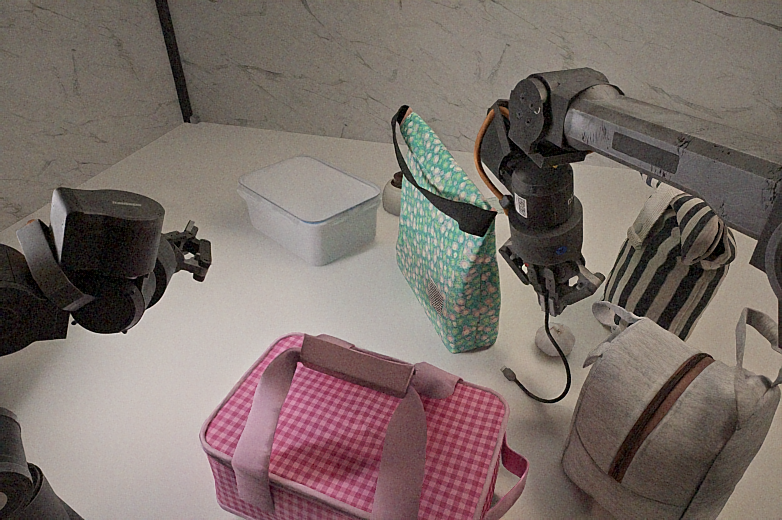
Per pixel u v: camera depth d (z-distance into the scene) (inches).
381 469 17.99
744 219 12.35
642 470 19.17
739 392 17.55
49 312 15.93
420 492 17.46
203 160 49.86
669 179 14.11
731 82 42.57
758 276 35.27
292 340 24.64
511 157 21.79
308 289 34.11
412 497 17.43
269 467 19.41
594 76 18.54
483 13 44.51
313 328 31.12
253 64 52.53
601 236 39.21
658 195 26.19
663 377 19.76
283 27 49.71
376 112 51.77
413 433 18.13
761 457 24.34
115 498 22.68
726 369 20.06
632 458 19.41
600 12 42.28
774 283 11.28
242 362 28.93
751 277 35.18
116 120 48.51
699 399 18.91
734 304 32.96
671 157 13.92
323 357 19.30
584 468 21.27
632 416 19.49
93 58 45.17
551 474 23.52
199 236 39.21
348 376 19.01
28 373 28.39
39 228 16.66
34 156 41.31
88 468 23.83
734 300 33.27
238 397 21.88
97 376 28.18
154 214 17.02
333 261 36.63
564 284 25.53
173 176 47.14
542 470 23.67
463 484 18.84
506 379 27.94
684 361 20.27
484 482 18.87
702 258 22.92
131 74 49.43
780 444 24.91
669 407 19.17
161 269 19.80
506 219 41.20
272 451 19.98
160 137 54.24
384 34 47.57
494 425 20.75
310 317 31.91
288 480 18.92
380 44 48.14
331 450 20.05
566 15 43.00
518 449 24.53
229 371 28.41
